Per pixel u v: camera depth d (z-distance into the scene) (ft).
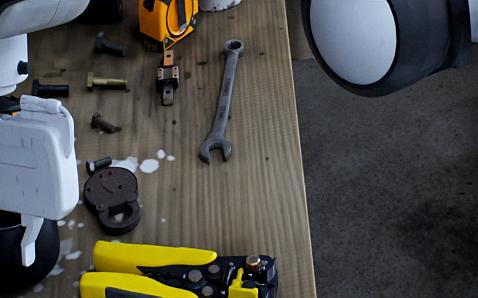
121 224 4.165
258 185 4.338
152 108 4.768
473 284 8.367
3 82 3.669
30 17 3.366
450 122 9.872
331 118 10.039
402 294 8.346
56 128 3.692
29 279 3.922
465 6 2.514
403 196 9.176
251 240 4.107
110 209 4.240
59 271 4.051
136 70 4.994
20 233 3.868
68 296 3.954
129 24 5.289
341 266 8.618
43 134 3.665
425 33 2.518
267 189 4.317
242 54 5.016
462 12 2.518
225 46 5.015
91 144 4.610
